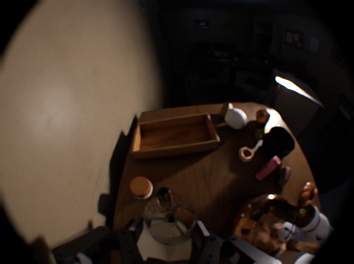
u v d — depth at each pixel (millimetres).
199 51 3252
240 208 169
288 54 1252
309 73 846
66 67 160
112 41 337
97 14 190
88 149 254
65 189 147
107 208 270
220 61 1109
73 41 151
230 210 209
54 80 133
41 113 110
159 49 1399
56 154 146
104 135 334
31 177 68
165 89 1704
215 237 59
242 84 2156
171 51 3301
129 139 512
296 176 205
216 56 1355
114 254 149
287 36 971
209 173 310
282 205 61
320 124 813
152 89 971
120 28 372
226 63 1049
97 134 299
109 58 342
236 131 399
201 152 366
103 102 334
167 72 2114
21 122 60
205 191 275
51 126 138
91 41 221
